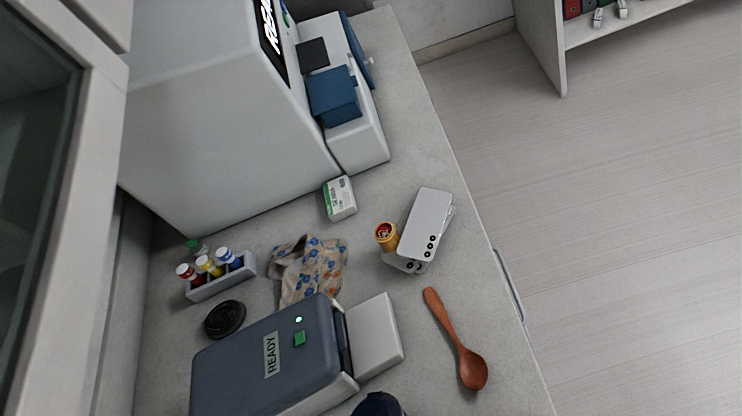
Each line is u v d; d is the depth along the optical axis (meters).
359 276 1.047
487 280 1.016
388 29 1.531
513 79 2.565
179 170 0.995
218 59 0.884
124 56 0.901
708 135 2.253
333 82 1.127
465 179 2.209
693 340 1.746
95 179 0.479
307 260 1.049
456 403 0.893
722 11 2.759
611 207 2.067
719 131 2.262
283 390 0.816
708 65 2.517
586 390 1.680
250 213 1.141
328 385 0.857
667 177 2.135
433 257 1.020
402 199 1.149
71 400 0.382
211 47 0.899
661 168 2.164
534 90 2.505
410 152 1.230
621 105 2.399
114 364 0.940
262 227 1.140
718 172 2.133
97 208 0.468
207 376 0.841
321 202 1.165
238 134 0.994
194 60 0.881
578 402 1.662
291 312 0.886
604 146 2.258
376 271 1.049
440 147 1.232
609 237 1.988
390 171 1.200
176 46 0.907
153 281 1.089
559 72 2.325
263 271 1.075
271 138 1.032
